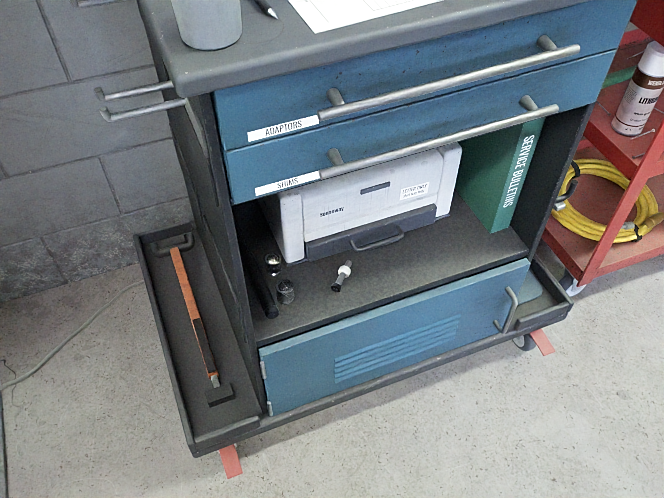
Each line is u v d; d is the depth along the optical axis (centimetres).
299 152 78.6
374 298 116.3
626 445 144.2
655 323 165.2
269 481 138.9
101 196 156.3
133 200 161.1
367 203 115.6
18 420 148.4
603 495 137.0
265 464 141.3
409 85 77.5
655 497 136.8
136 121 144.4
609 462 141.6
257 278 116.4
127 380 154.8
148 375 155.7
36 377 155.5
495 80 83.3
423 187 118.5
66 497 137.0
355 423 147.4
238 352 141.0
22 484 138.9
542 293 151.3
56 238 160.7
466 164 126.8
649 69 126.5
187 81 63.2
